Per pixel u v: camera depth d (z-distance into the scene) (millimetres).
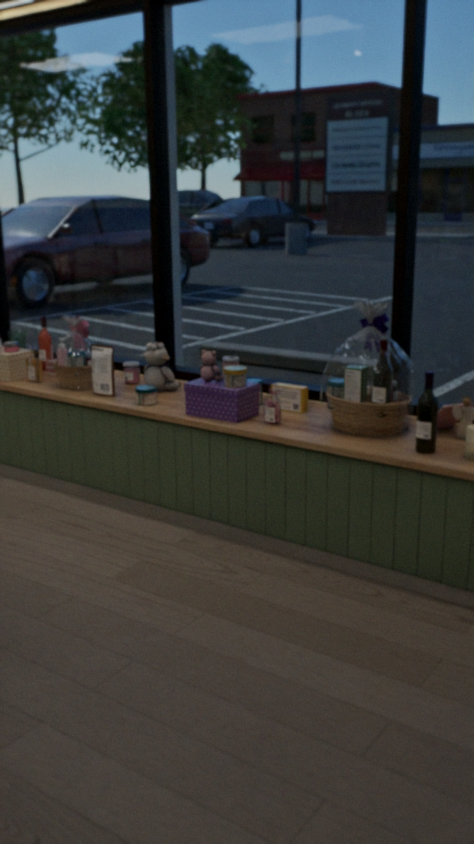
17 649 2505
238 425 3312
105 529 3413
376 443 3050
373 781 1923
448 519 2830
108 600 2807
